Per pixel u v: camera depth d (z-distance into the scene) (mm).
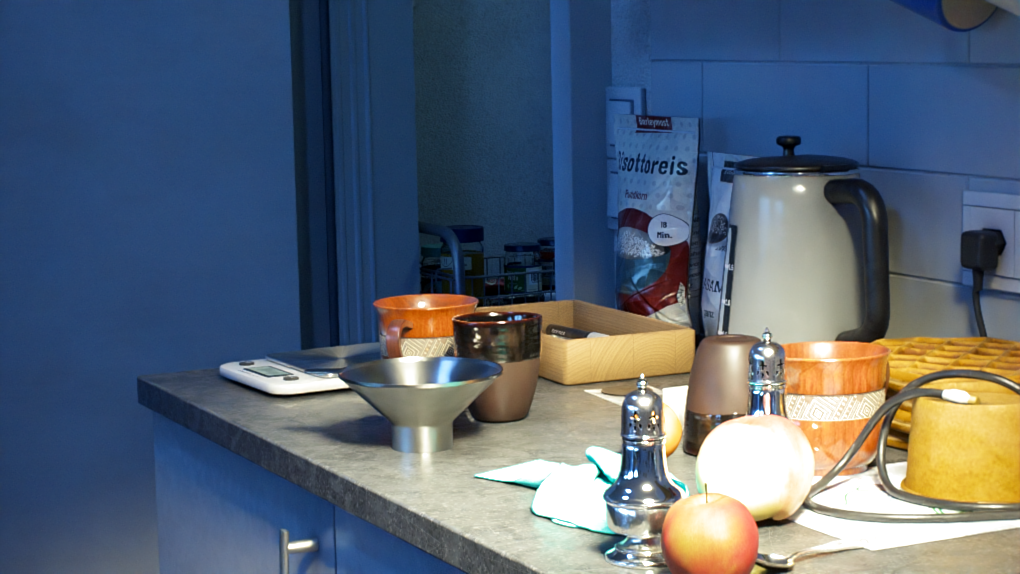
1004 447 1480
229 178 3194
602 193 2482
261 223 3217
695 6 2279
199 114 3168
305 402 1957
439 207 3599
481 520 1477
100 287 3155
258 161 3204
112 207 3146
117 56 3121
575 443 1740
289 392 1977
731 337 1699
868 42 2005
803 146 2116
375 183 3315
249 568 1903
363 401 1956
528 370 1825
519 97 3648
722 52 2238
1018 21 1811
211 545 1999
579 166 2463
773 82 2155
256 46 3182
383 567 1615
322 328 3329
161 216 3169
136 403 3192
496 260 3661
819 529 1427
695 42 2284
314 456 1710
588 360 2021
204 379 2098
